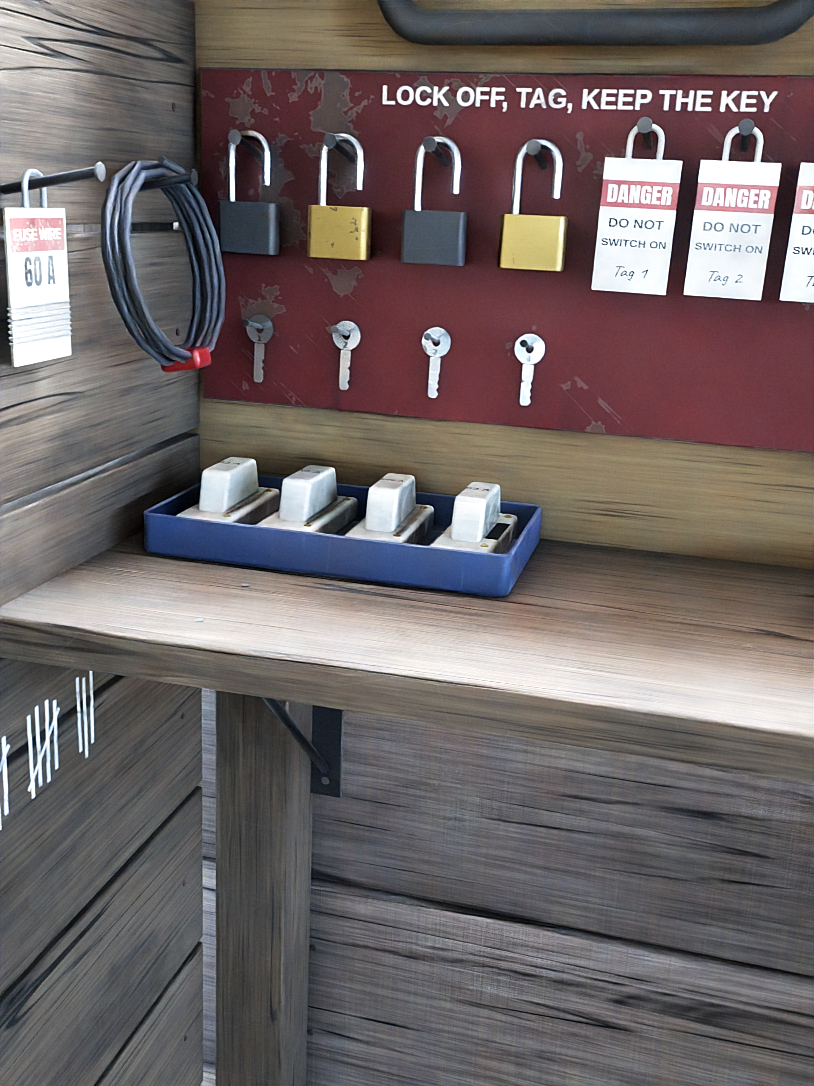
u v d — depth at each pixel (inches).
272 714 40.86
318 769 39.86
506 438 35.22
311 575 31.31
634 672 25.70
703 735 23.67
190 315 36.14
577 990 44.25
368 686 25.38
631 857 42.21
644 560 33.84
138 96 31.62
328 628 27.49
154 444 36.00
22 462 28.21
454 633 27.52
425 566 30.23
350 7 33.12
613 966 43.57
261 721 41.06
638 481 34.51
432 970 45.74
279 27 33.78
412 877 44.91
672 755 23.96
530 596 30.35
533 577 31.89
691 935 42.41
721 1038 43.20
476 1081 46.59
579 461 34.81
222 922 43.82
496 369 34.26
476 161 32.85
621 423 33.72
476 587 30.01
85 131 29.28
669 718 23.76
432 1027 46.46
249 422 37.29
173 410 35.74
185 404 36.51
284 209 34.67
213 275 32.87
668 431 33.43
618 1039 44.35
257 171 34.58
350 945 46.45
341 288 34.85
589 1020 44.47
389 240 34.09
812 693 25.01
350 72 33.12
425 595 30.04
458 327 34.23
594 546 35.00
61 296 27.53
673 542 34.72
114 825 35.16
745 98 30.65
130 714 35.31
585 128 31.87
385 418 36.06
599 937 43.63
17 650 27.58
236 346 36.22
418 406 35.18
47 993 32.47
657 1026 43.76
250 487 34.55
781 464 33.31
